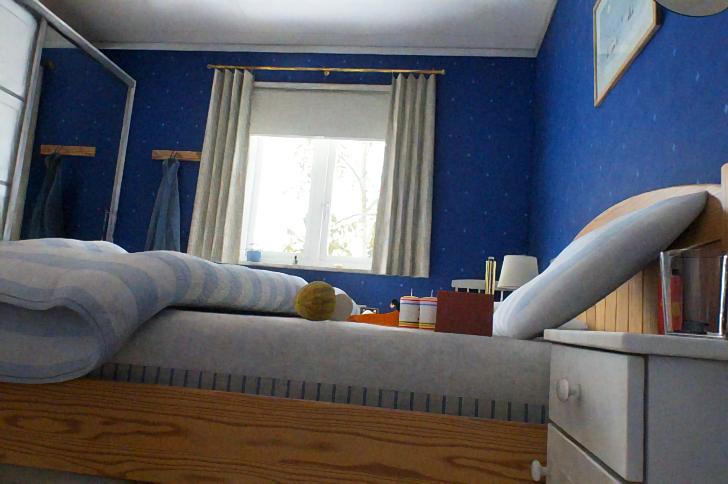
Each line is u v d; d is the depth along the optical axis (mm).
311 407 1044
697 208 1137
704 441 557
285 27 3868
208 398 1070
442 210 3801
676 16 1495
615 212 1725
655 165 1576
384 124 3923
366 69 3888
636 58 1794
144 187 4094
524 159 3785
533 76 3864
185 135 4117
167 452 1064
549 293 1176
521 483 980
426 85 3877
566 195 2674
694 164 1331
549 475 900
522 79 3870
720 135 1214
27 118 3164
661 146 1541
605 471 632
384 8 3531
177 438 1066
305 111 4010
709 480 551
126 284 1061
